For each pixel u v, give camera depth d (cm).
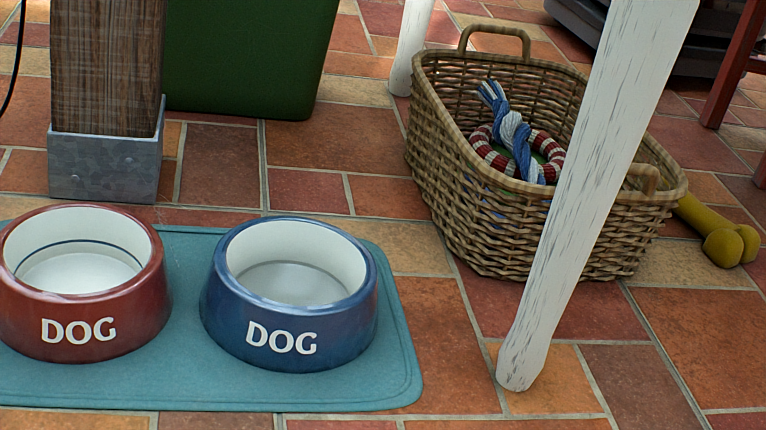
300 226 85.7
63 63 82.5
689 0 56.3
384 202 105.4
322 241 86.2
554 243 69.8
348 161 112.7
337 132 119.5
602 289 98.4
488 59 118.7
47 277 77.9
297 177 106.3
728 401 84.7
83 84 84.3
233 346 75.2
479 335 86.4
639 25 57.6
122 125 88.0
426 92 102.4
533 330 75.2
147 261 77.9
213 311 76.3
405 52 130.9
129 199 93.2
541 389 80.8
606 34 60.3
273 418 70.7
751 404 84.9
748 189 133.4
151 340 75.1
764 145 153.1
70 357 69.8
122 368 71.2
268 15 108.1
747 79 189.0
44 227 78.2
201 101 114.7
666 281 103.0
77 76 83.7
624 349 89.1
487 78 120.3
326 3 108.5
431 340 84.0
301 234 86.2
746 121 162.6
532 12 195.7
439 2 186.4
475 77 120.1
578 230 68.1
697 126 153.4
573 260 70.1
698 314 97.9
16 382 66.9
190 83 112.5
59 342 68.9
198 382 71.9
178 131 110.4
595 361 86.3
